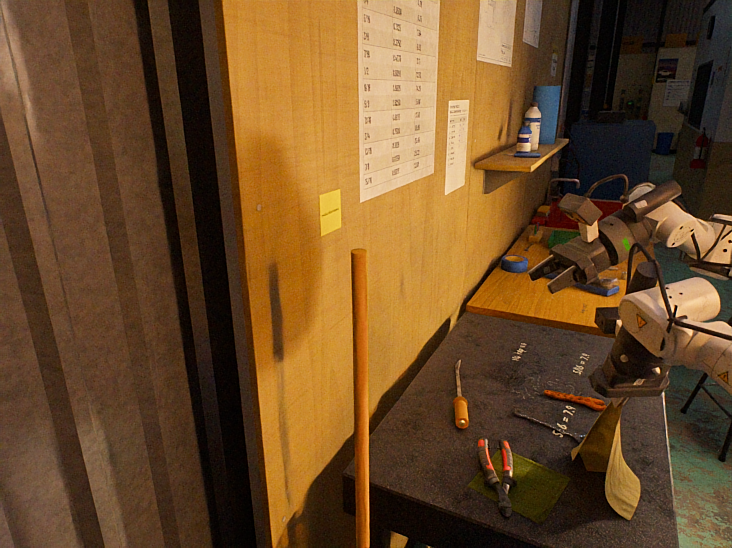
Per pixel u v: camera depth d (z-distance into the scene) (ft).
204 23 2.211
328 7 2.765
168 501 2.888
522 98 8.019
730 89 19.741
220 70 2.176
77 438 2.289
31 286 2.037
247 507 3.701
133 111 2.386
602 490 3.225
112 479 2.578
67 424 2.259
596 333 5.632
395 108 3.736
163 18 2.403
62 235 2.162
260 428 2.768
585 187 13.060
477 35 5.343
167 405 2.747
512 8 6.561
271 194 2.545
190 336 2.932
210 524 3.343
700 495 7.136
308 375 3.141
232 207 2.458
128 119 2.368
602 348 5.013
